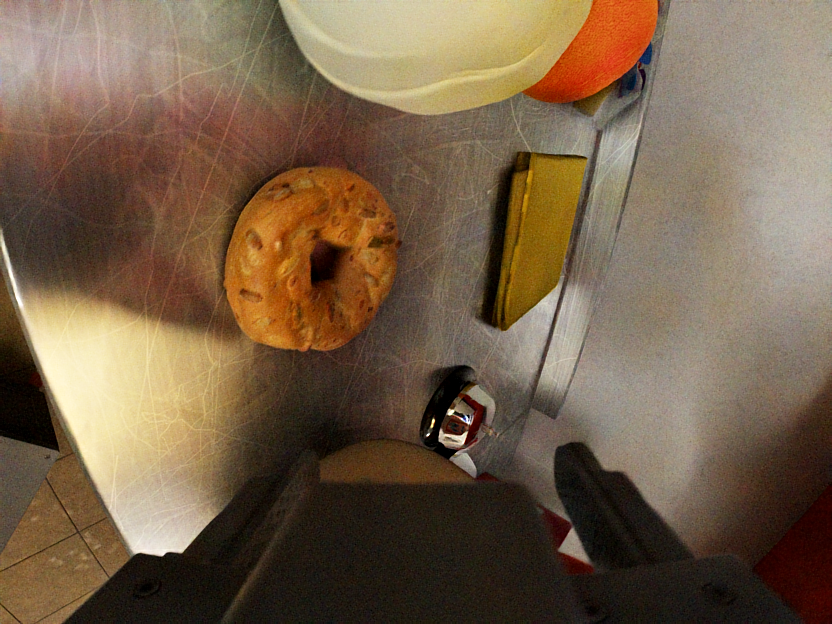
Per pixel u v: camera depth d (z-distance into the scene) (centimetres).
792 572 35.2
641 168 44.0
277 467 12.8
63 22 8.3
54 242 10.3
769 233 36.6
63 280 10.9
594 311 52.2
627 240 47.8
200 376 16.4
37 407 71.6
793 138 32.5
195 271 14.6
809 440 38.1
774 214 35.7
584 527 10.5
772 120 33.3
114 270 12.1
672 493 51.9
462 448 35.2
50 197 9.8
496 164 28.7
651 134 42.0
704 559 5.5
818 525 35.2
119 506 14.9
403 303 26.2
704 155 38.9
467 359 37.2
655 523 8.4
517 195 31.2
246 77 13.1
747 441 43.3
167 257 13.5
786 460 40.3
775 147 33.8
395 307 25.7
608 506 9.5
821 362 35.8
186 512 18.1
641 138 42.3
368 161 19.4
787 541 40.2
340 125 17.3
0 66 7.6
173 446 16.4
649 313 48.4
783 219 35.3
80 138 9.8
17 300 10.1
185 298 14.7
